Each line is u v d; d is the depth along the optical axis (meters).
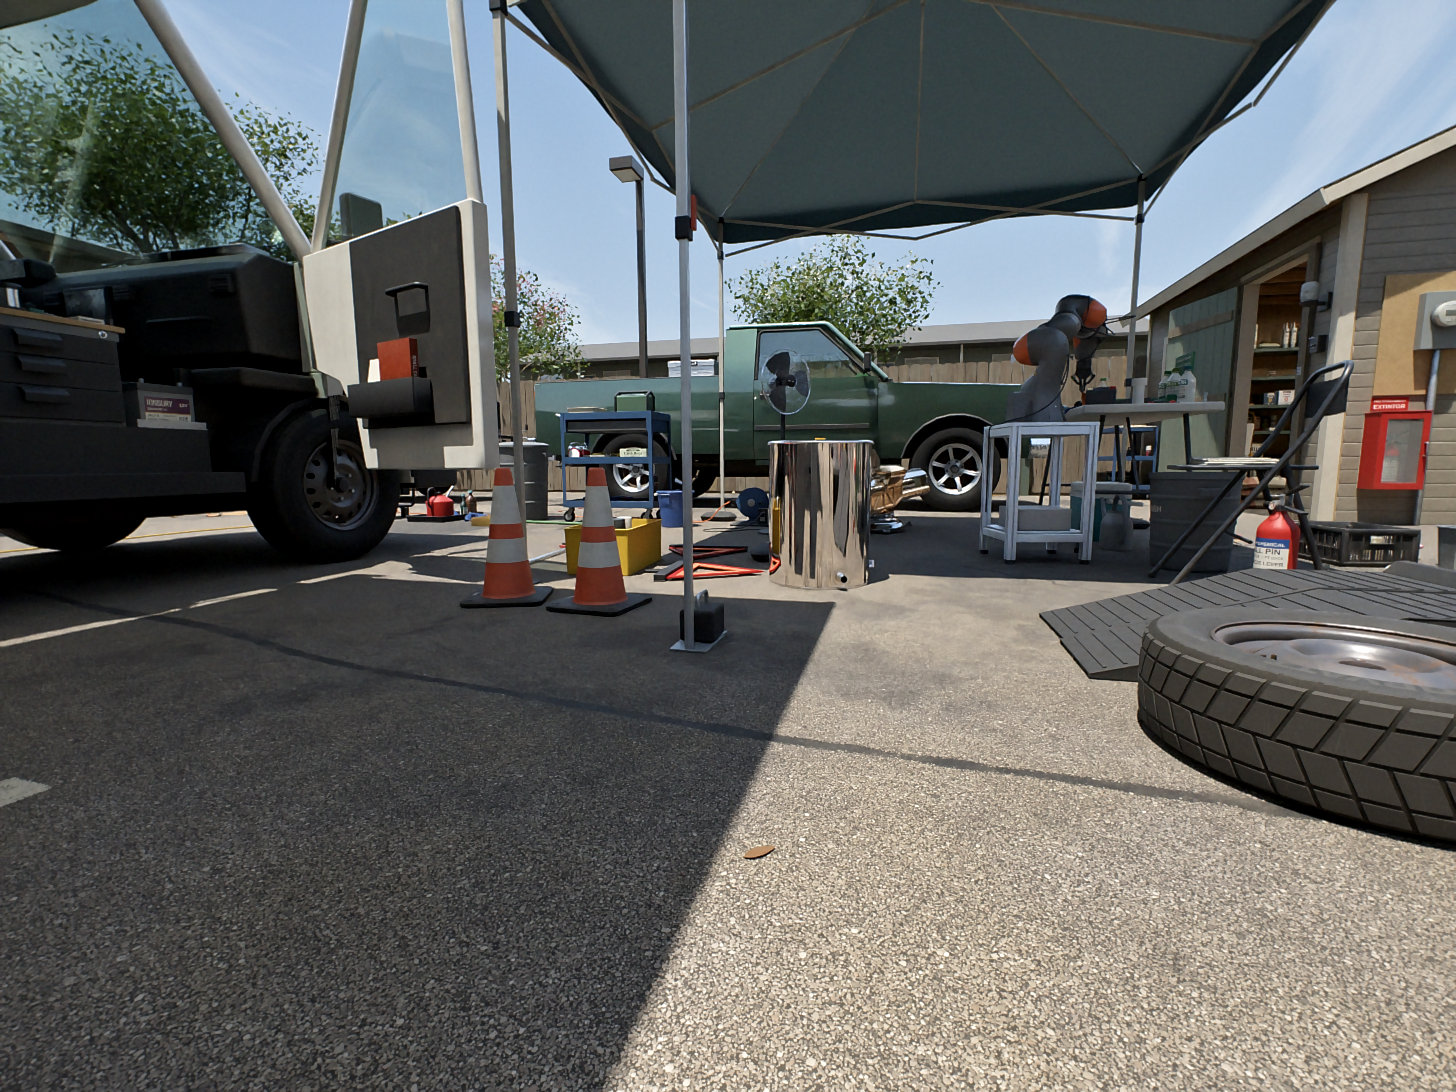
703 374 6.472
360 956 0.632
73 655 1.639
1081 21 3.334
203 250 2.940
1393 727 0.801
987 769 1.008
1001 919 0.678
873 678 1.433
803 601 2.225
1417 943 0.642
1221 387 6.131
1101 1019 0.557
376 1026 0.554
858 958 0.626
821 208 4.930
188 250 2.968
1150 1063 0.516
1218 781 0.967
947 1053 0.525
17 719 1.227
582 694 1.344
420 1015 0.564
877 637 1.766
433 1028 0.551
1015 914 0.686
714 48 3.349
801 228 4.967
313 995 0.586
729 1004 0.574
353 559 3.259
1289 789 0.880
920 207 4.768
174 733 1.160
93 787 0.967
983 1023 0.553
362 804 0.914
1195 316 6.498
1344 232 4.578
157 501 2.694
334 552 3.097
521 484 2.512
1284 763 0.880
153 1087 0.500
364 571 2.894
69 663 1.573
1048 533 2.985
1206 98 3.466
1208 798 0.918
